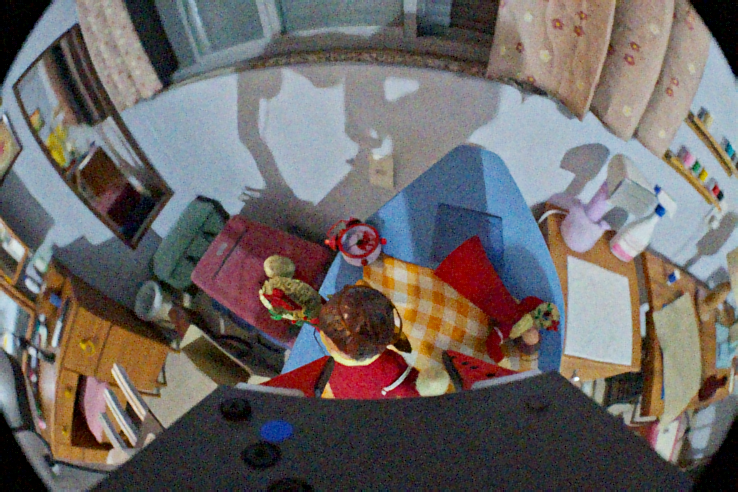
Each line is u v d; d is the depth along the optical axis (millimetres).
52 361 290
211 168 1070
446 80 436
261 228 907
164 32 511
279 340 723
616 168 295
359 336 86
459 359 102
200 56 542
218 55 533
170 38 537
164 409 900
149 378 824
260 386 76
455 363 99
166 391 962
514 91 391
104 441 439
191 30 448
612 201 311
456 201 401
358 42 435
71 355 393
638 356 319
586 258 472
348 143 690
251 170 972
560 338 269
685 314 278
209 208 1252
